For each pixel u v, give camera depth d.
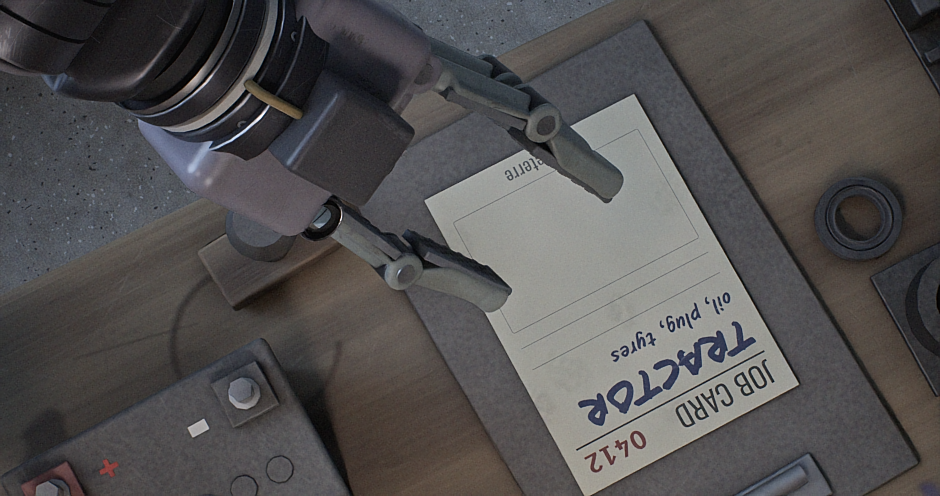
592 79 0.834
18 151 1.625
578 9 1.657
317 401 0.810
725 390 0.807
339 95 0.577
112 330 0.814
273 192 0.609
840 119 0.837
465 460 0.806
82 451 0.718
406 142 0.599
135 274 0.818
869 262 0.825
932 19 0.842
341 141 0.585
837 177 0.832
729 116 0.836
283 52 0.579
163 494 0.716
